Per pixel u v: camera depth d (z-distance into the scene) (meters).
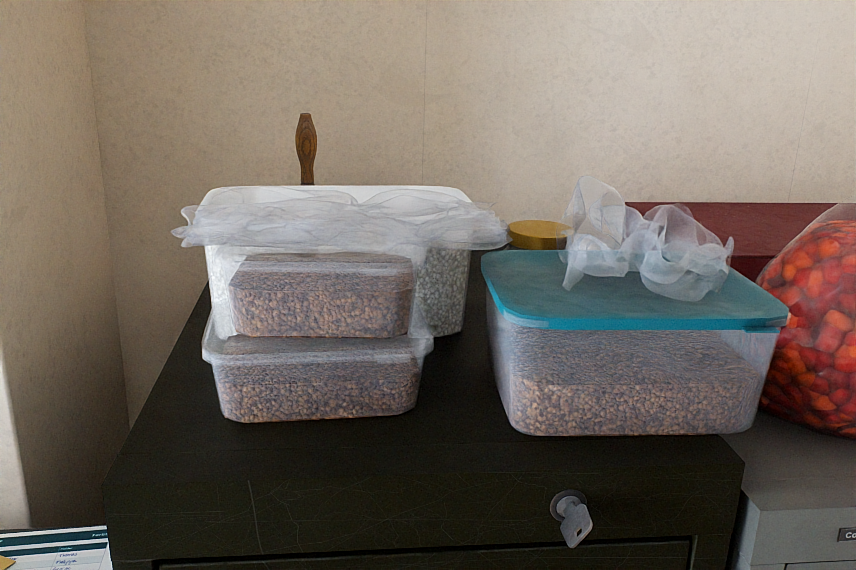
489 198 1.048
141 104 0.961
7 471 0.728
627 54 1.004
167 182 0.995
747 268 0.793
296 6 0.943
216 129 0.981
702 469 0.489
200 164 0.993
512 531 0.490
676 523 0.501
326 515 0.471
